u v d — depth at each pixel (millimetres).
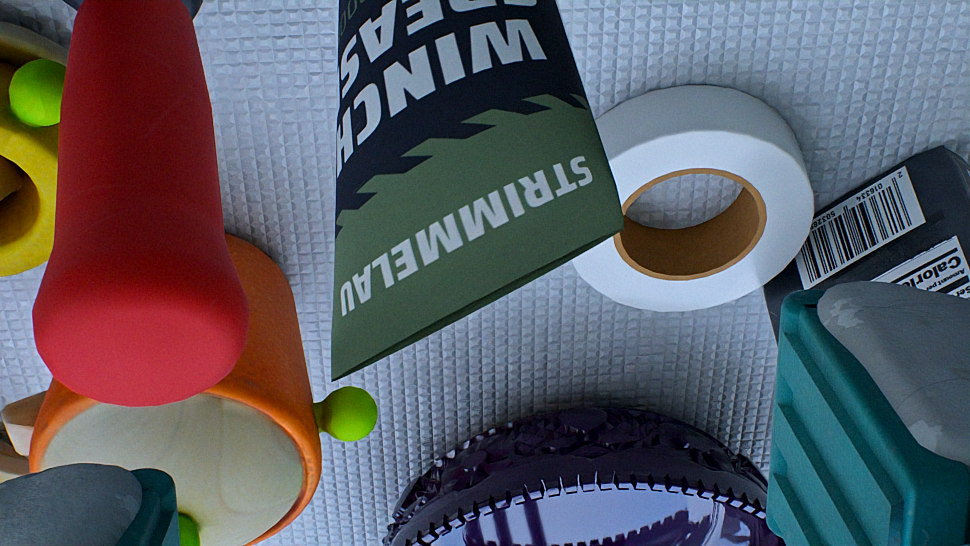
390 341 276
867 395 103
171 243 327
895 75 458
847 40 449
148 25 373
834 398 107
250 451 429
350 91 307
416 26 301
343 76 312
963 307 113
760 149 447
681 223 490
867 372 106
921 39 450
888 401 102
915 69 457
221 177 464
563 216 269
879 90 461
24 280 485
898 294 113
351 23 316
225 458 426
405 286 281
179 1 389
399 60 299
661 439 516
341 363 280
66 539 110
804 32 446
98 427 423
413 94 293
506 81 286
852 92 461
